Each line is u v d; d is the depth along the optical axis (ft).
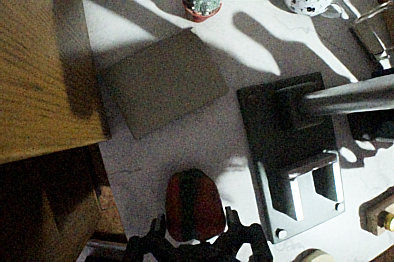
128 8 1.030
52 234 1.867
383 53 1.283
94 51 1.008
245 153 1.123
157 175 1.057
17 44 0.330
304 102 0.924
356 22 1.156
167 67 1.027
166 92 1.028
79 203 2.736
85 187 3.122
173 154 1.068
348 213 1.234
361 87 0.628
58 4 0.595
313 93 0.888
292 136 1.114
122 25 1.027
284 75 1.156
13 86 0.301
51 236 1.838
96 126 0.780
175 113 1.033
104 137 0.863
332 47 1.208
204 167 1.091
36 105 0.369
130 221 1.038
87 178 3.315
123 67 1.001
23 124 0.312
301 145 1.123
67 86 0.563
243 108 1.076
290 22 1.164
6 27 0.297
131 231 1.038
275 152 1.099
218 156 1.102
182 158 1.075
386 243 1.306
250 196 1.129
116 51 1.024
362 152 1.246
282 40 1.155
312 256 1.151
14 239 1.327
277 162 1.102
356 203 1.243
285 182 1.049
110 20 1.018
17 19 0.336
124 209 1.034
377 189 1.274
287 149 1.110
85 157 3.488
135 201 1.042
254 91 1.081
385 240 1.303
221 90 1.071
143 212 1.047
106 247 3.400
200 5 0.901
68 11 0.699
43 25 0.459
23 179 1.677
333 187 1.069
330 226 1.213
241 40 1.118
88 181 3.322
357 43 1.242
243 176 1.122
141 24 1.041
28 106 0.339
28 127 0.325
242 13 1.119
